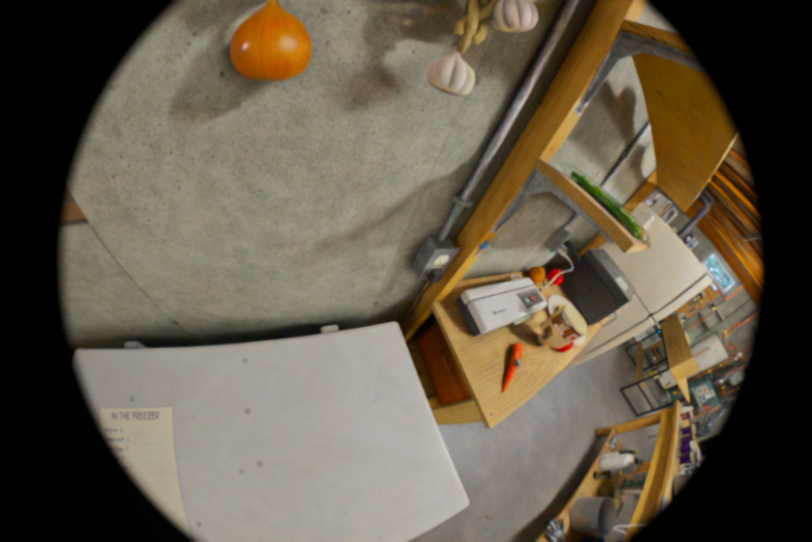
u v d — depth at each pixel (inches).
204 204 8.92
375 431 15.25
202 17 2.94
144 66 2.85
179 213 8.39
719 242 55.08
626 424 41.96
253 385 14.01
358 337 20.80
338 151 10.31
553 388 60.89
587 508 23.02
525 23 4.49
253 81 5.95
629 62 8.57
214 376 12.87
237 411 12.06
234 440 10.49
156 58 2.97
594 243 40.59
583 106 8.88
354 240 16.16
